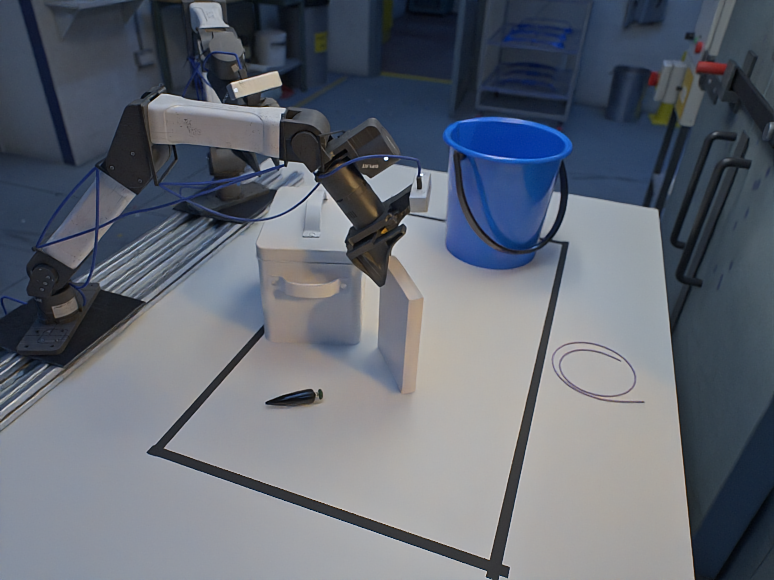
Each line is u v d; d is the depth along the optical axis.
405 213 0.913
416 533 0.741
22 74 3.348
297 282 0.977
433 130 4.424
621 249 1.391
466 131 1.332
